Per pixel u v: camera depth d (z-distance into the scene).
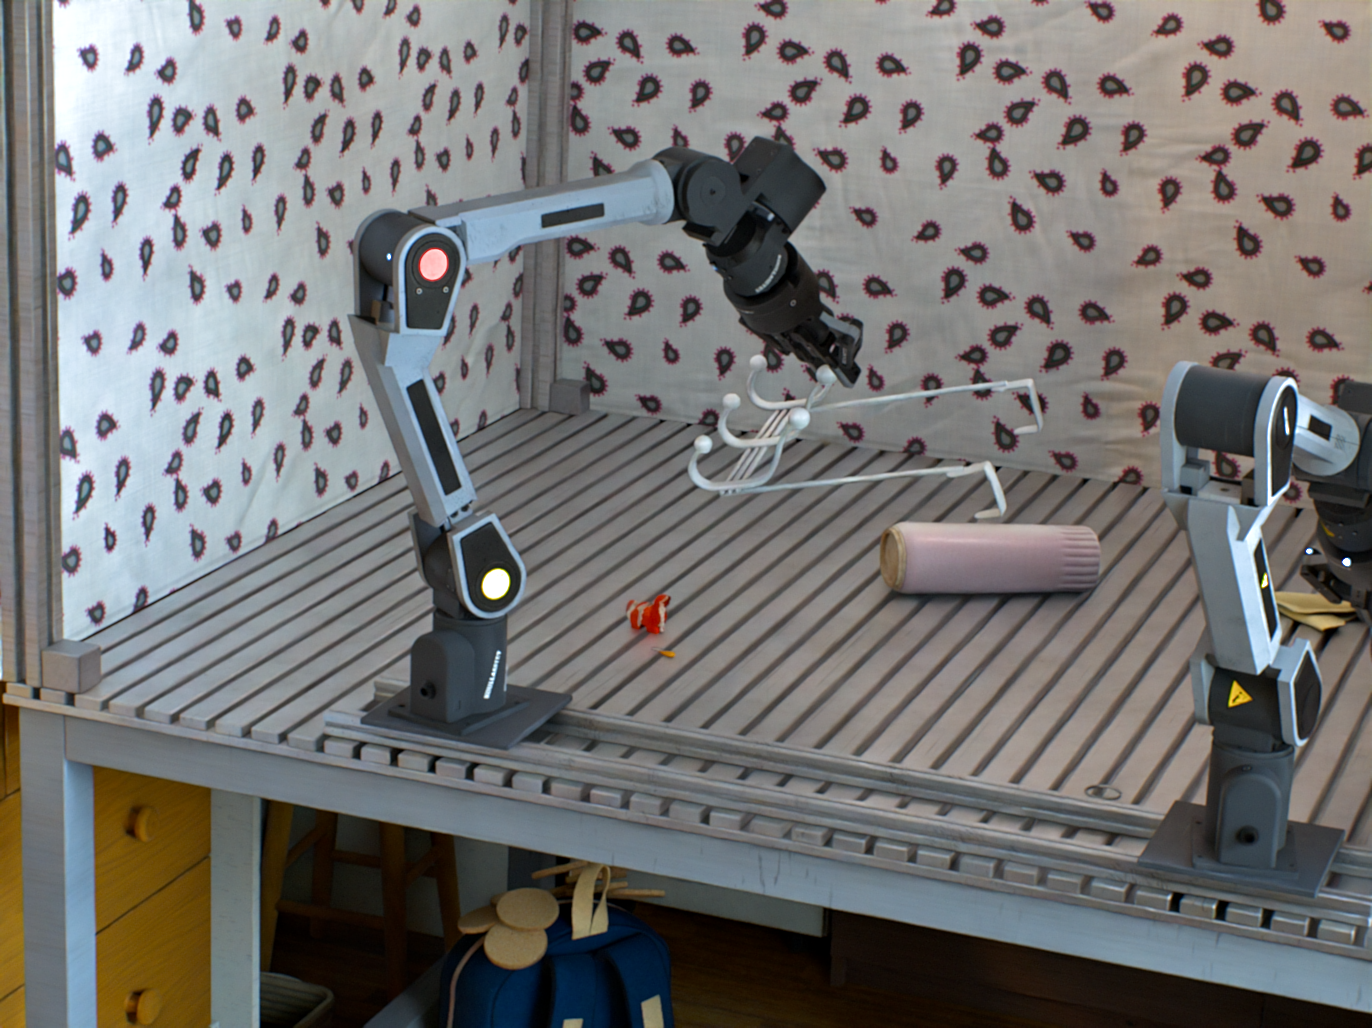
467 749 2.514
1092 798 2.437
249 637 2.797
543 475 3.377
